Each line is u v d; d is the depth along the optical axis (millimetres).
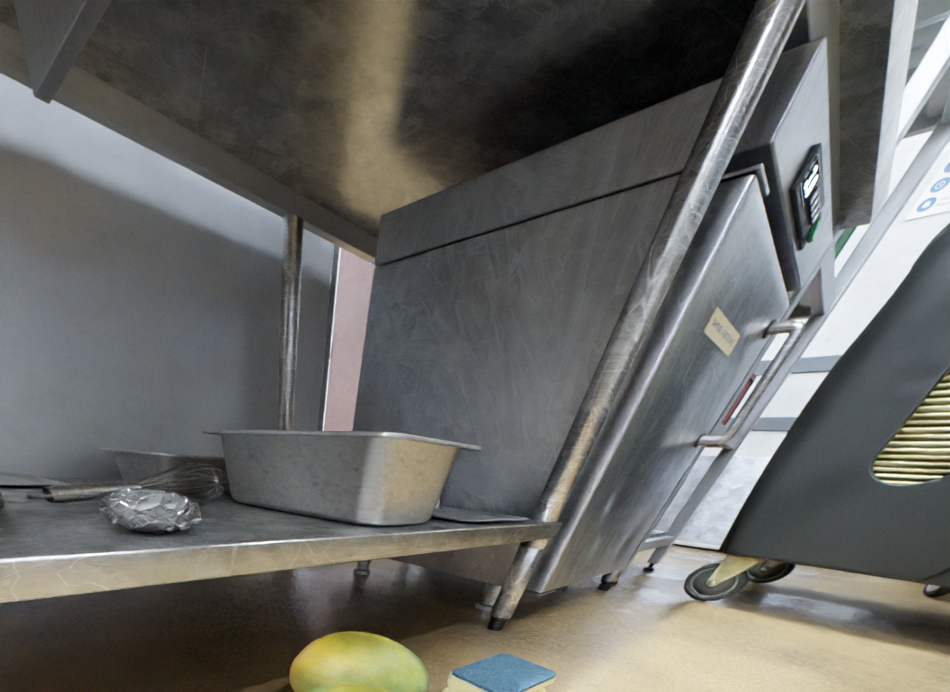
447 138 597
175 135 613
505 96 525
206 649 628
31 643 604
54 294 680
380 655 421
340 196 745
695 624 929
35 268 651
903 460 821
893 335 750
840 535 872
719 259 497
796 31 397
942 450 775
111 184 651
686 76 482
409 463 407
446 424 779
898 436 806
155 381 833
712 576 1093
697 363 629
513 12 429
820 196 557
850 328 1595
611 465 644
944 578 796
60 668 543
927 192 1391
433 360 750
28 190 605
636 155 496
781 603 1176
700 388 695
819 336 1650
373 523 443
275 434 458
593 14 426
